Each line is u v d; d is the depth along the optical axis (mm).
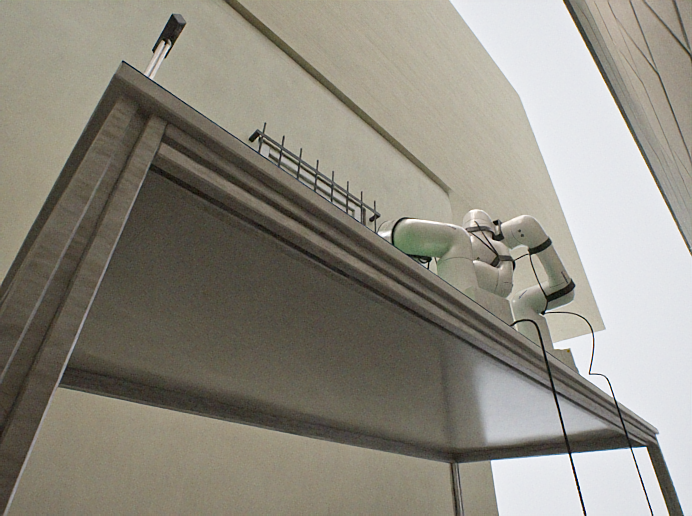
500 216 4297
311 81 2625
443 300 537
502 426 1250
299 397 1000
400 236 861
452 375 825
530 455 1547
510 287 907
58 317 207
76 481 988
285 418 1199
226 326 641
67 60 1422
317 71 2646
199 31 2012
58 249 219
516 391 917
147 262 485
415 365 777
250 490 1292
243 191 341
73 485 981
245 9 2324
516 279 4824
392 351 716
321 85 2700
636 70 931
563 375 806
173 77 1761
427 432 1353
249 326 639
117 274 511
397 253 473
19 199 1142
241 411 1103
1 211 1098
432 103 4154
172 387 956
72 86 1397
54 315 211
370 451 1728
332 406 1071
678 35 446
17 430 178
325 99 2663
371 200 2570
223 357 765
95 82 1470
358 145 2737
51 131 1284
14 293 196
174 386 948
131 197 263
